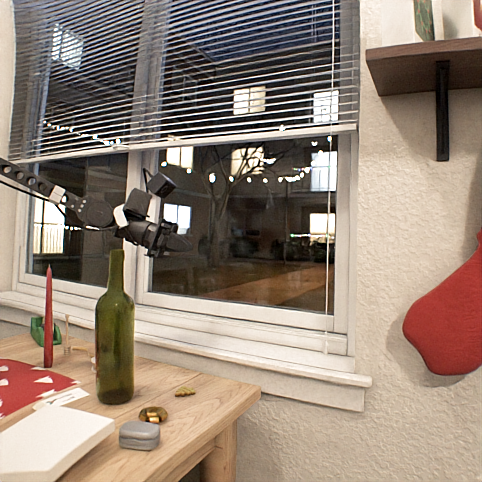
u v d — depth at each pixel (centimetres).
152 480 45.8
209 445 67.9
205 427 58.8
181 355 90.5
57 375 74.2
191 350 87.7
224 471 69.4
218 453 69.4
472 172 67.9
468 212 67.7
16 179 69.8
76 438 45.2
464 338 61.9
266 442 80.7
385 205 74.0
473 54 55.1
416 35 60.5
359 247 75.6
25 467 41.9
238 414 68.4
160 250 79.8
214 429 60.4
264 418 81.4
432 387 67.7
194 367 88.7
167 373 82.2
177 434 55.7
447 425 65.9
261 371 81.3
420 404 68.3
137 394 69.5
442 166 70.2
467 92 69.1
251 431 82.4
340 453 73.7
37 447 44.4
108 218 78.0
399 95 74.5
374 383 72.3
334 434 74.6
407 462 68.1
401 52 58.2
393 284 72.3
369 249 74.7
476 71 61.0
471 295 62.4
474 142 68.1
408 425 68.8
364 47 78.2
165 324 106.9
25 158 144.3
